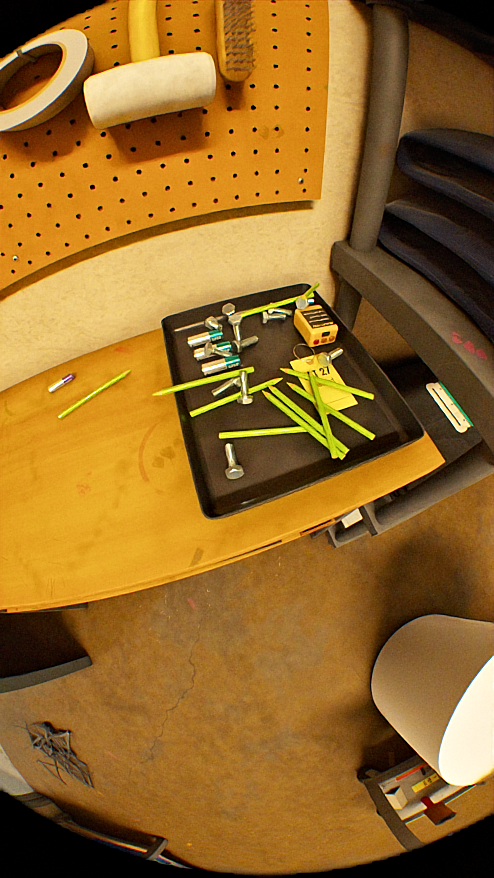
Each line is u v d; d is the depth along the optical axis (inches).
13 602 7.46
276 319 14.81
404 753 20.89
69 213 7.67
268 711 27.64
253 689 29.60
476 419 9.05
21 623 31.77
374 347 25.32
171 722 26.05
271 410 11.92
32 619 32.59
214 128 7.01
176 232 11.12
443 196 10.37
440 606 34.09
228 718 26.97
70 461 10.92
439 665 18.88
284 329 14.72
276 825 12.93
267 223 12.26
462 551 38.29
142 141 6.56
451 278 10.58
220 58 3.85
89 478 10.50
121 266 11.43
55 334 12.69
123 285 12.31
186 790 18.09
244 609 36.03
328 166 10.24
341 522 37.71
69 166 6.11
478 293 9.79
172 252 11.91
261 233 12.65
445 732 11.12
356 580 37.61
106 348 14.72
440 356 9.95
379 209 10.93
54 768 14.31
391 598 35.71
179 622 34.88
